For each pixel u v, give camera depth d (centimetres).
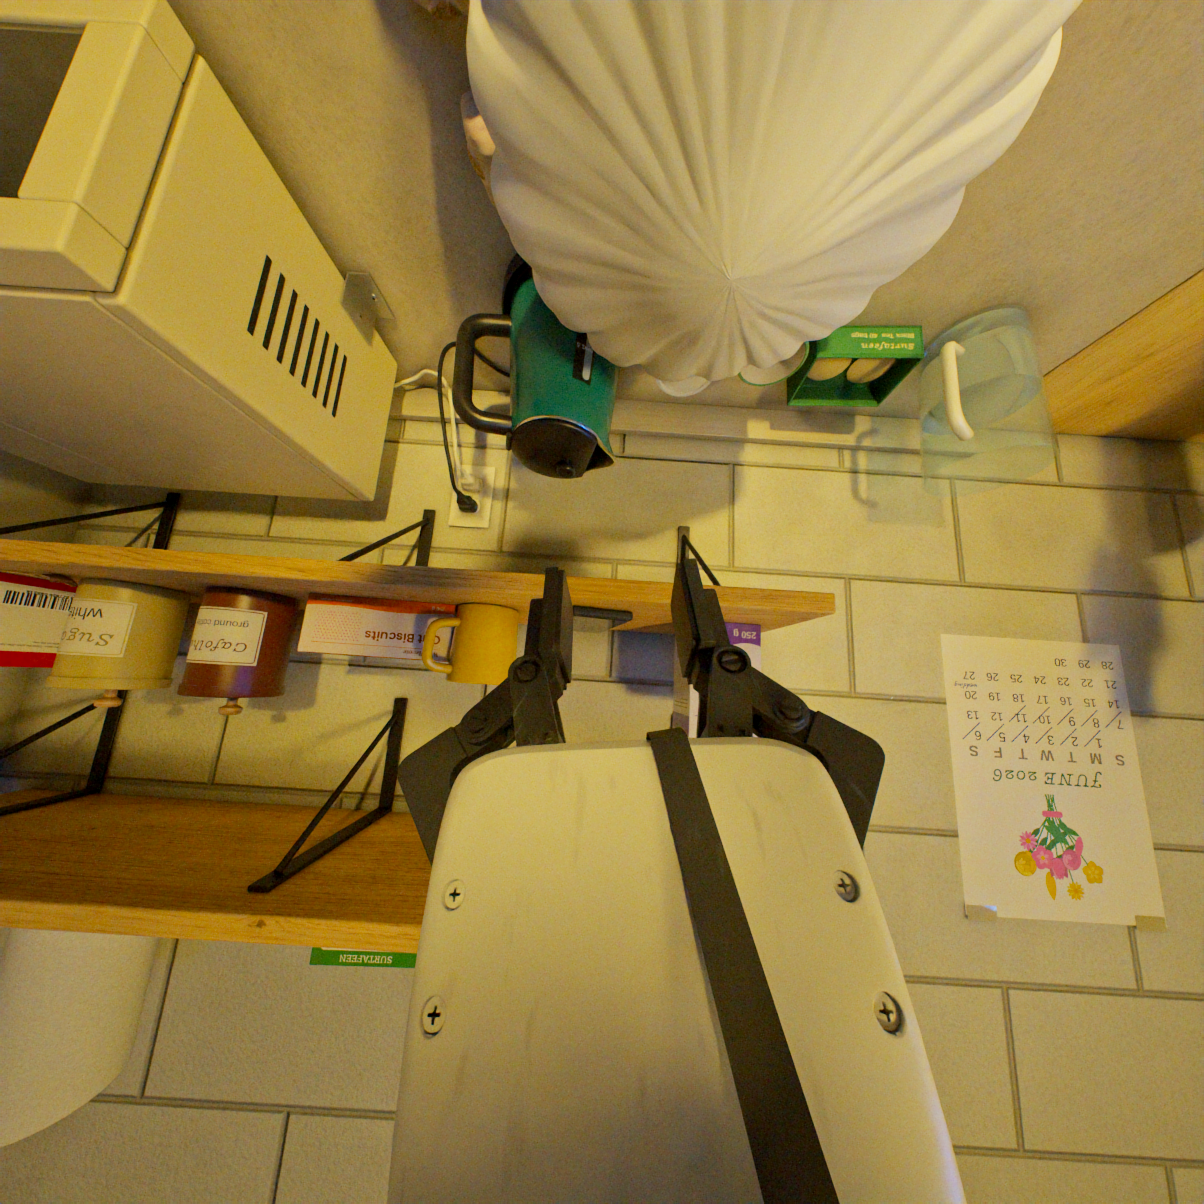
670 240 20.5
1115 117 30.5
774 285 22.0
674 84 16.2
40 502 57.1
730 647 11.7
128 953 40.1
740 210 18.7
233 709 43.6
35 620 44.7
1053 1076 50.3
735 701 10.6
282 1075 49.1
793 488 64.2
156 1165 47.4
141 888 33.4
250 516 62.0
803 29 14.6
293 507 62.3
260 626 43.3
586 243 23.0
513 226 24.6
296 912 31.6
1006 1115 49.5
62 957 36.6
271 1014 50.2
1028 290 43.7
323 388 43.9
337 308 45.3
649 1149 5.4
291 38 29.2
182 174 28.6
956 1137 49.0
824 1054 6.0
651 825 8.1
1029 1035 51.0
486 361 58.1
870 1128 5.6
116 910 30.8
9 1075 34.5
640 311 25.9
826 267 22.2
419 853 42.8
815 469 64.8
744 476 64.4
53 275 24.2
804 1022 6.2
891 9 14.5
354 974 51.2
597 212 21.3
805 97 15.8
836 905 7.2
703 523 62.9
